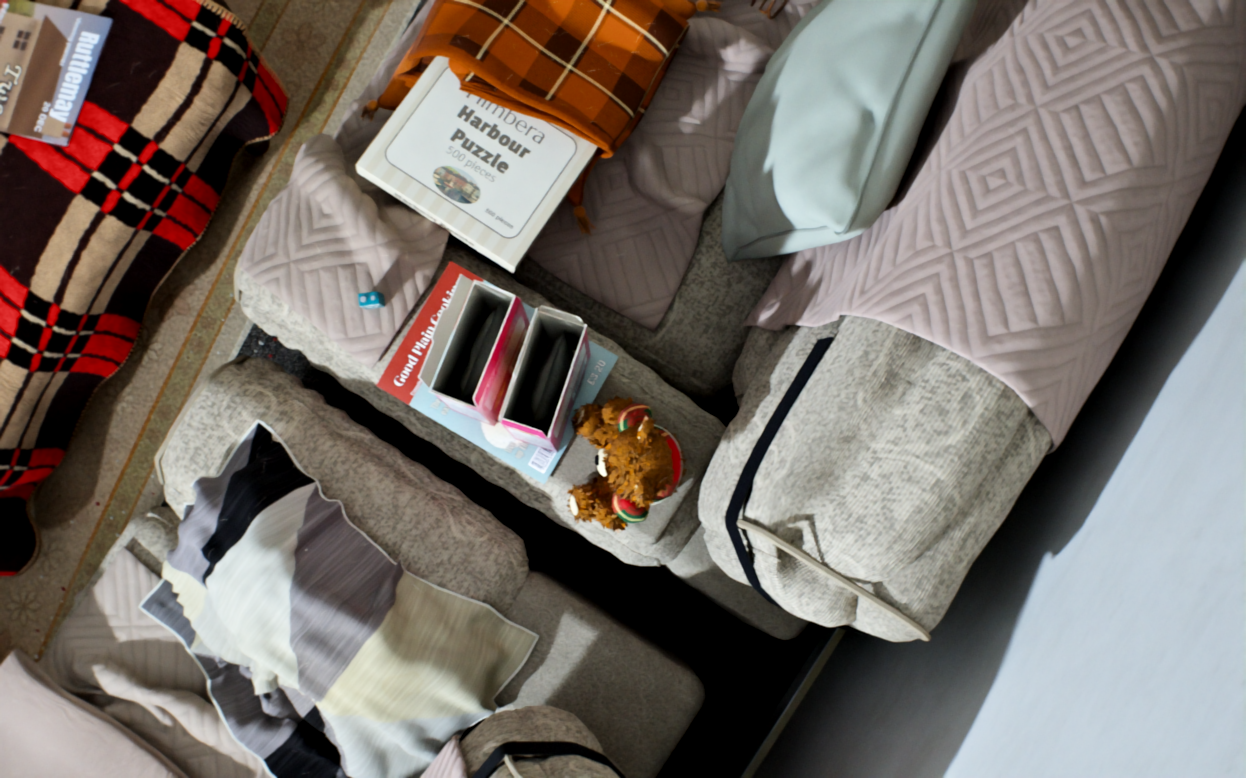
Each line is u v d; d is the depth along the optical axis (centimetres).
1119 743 90.2
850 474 130.0
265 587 157.6
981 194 131.1
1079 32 132.3
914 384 129.5
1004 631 133.4
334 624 158.3
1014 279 123.6
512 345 158.0
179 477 172.1
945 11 147.0
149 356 229.8
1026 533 148.1
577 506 163.3
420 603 164.7
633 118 177.7
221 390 174.3
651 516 168.1
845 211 144.8
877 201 145.5
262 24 237.2
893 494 123.4
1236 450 102.0
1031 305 121.7
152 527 182.7
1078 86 129.3
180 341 230.1
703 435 169.8
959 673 139.4
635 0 176.1
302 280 171.2
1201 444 110.6
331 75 236.0
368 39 236.8
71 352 194.1
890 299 132.4
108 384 229.2
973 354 122.4
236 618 161.1
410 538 168.9
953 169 136.2
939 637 156.7
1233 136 161.5
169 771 172.2
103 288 192.5
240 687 175.7
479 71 171.2
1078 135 126.7
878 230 153.3
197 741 176.5
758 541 135.1
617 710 170.0
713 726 223.1
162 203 194.0
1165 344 139.0
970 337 123.4
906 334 130.4
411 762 169.0
